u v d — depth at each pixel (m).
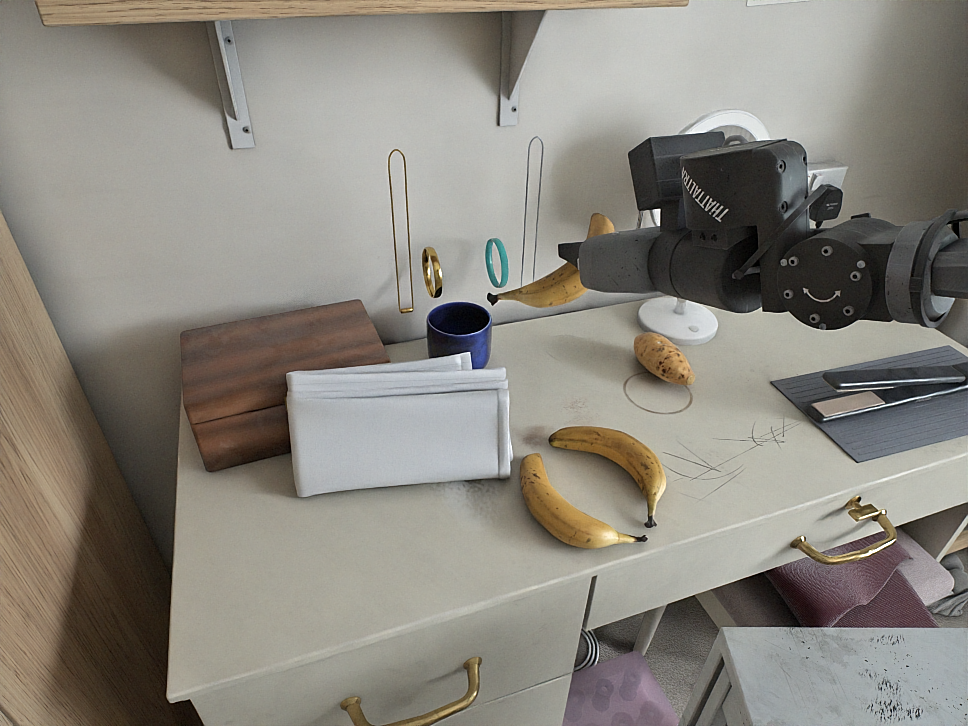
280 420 0.698
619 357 0.896
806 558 0.928
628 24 0.777
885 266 0.338
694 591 0.739
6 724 0.481
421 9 0.538
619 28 0.776
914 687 0.490
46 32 0.594
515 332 0.943
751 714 0.472
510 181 0.846
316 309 0.795
